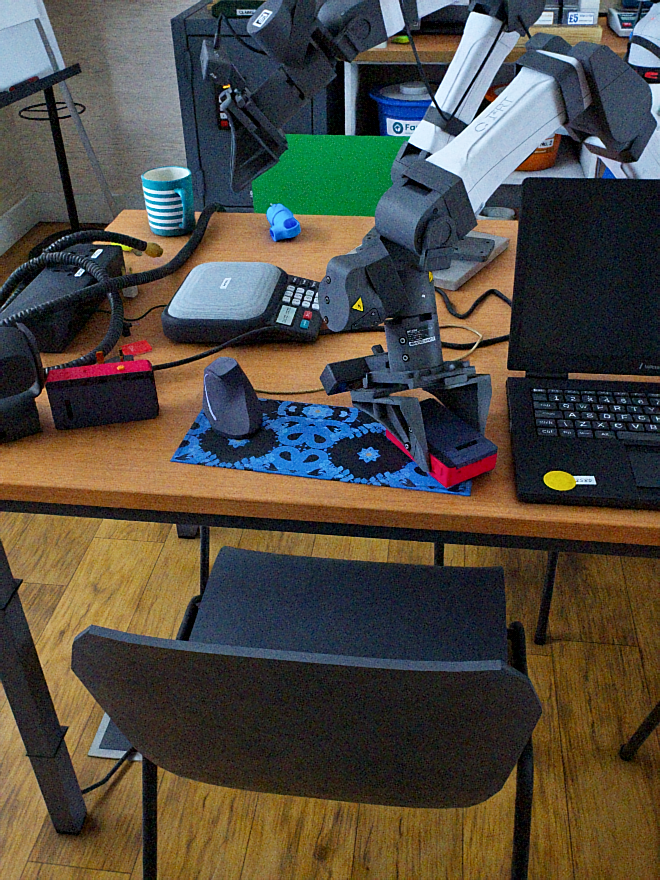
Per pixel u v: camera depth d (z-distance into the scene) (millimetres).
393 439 929
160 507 892
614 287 986
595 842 1328
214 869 1304
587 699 1547
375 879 1287
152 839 1050
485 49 1198
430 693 640
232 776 852
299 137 1697
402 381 879
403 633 1104
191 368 1089
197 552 1886
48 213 3530
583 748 1465
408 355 887
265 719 720
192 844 1337
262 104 1118
